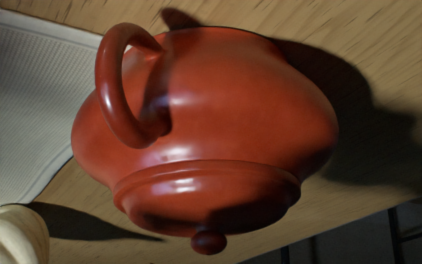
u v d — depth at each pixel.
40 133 0.239
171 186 0.159
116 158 0.166
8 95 0.209
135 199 0.167
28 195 0.313
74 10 0.166
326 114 0.167
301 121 0.160
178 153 0.157
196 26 0.174
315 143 0.170
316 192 0.321
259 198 0.163
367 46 0.186
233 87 0.151
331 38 0.181
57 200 0.327
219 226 0.176
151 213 0.168
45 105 0.216
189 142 0.156
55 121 0.229
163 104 0.151
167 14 0.168
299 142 0.165
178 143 0.156
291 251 2.432
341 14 0.170
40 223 0.320
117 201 0.177
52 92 0.207
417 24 0.175
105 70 0.133
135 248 0.438
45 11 0.166
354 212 0.358
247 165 0.158
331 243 2.547
